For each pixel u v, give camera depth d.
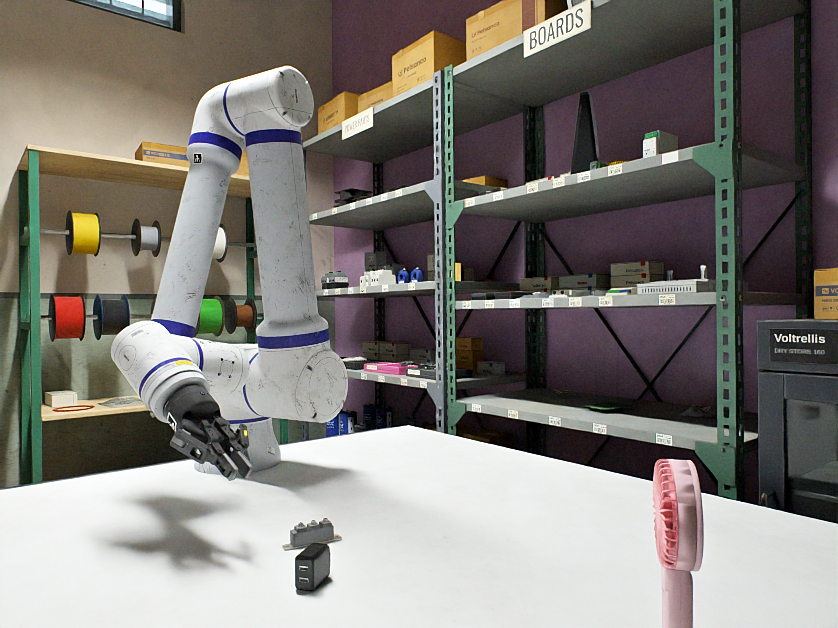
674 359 1.800
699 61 1.732
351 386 3.240
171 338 1.014
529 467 1.353
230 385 1.113
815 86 1.502
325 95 3.338
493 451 1.513
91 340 2.596
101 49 2.625
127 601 0.735
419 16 2.747
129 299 2.693
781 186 1.565
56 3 2.518
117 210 2.664
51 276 2.503
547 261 2.176
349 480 1.262
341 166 3.299
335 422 2.663
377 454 1.493
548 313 2.175
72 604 0.728
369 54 3.072
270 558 0.860
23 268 2.404
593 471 1.314
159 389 0.924
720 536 0.927
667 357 1.818
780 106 1.565
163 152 2.489
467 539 0.925
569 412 1.642
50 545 0.918
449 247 1.910
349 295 2.559
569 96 2.093
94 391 2.603
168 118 2.804
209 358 1.060
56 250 2.514
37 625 0.680
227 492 1.184
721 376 1.241
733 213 1.219
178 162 2.522
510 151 2.313
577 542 0.909
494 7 1.794
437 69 2.042
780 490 1.155
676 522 0.515
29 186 2.110
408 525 0.989
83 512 1.072
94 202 2.606
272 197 1.215
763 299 1.317
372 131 2.454
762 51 1.598
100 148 2.621
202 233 1.216
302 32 3.249
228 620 0.686
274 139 1.204
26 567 0.838
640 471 1.892
